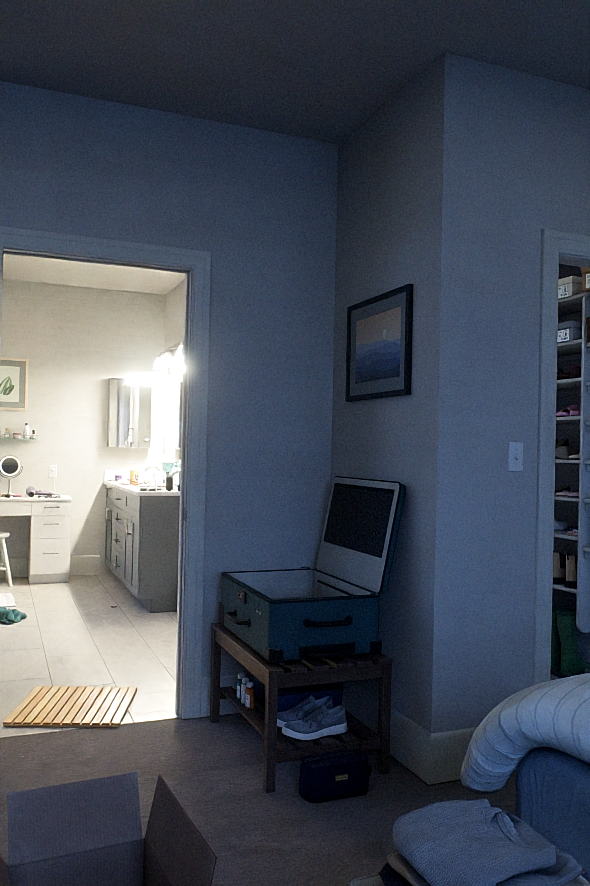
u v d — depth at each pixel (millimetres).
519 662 2922
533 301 2945
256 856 2236
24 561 6887
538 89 2956
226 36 2723
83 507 7100
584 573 4023
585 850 1471
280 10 2553
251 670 2851
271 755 2660
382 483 3064
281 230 3560
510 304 2904
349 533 3232
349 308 3458
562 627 4114
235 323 3474
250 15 2587
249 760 2934
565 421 4336
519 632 2922
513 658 2911
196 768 2849
